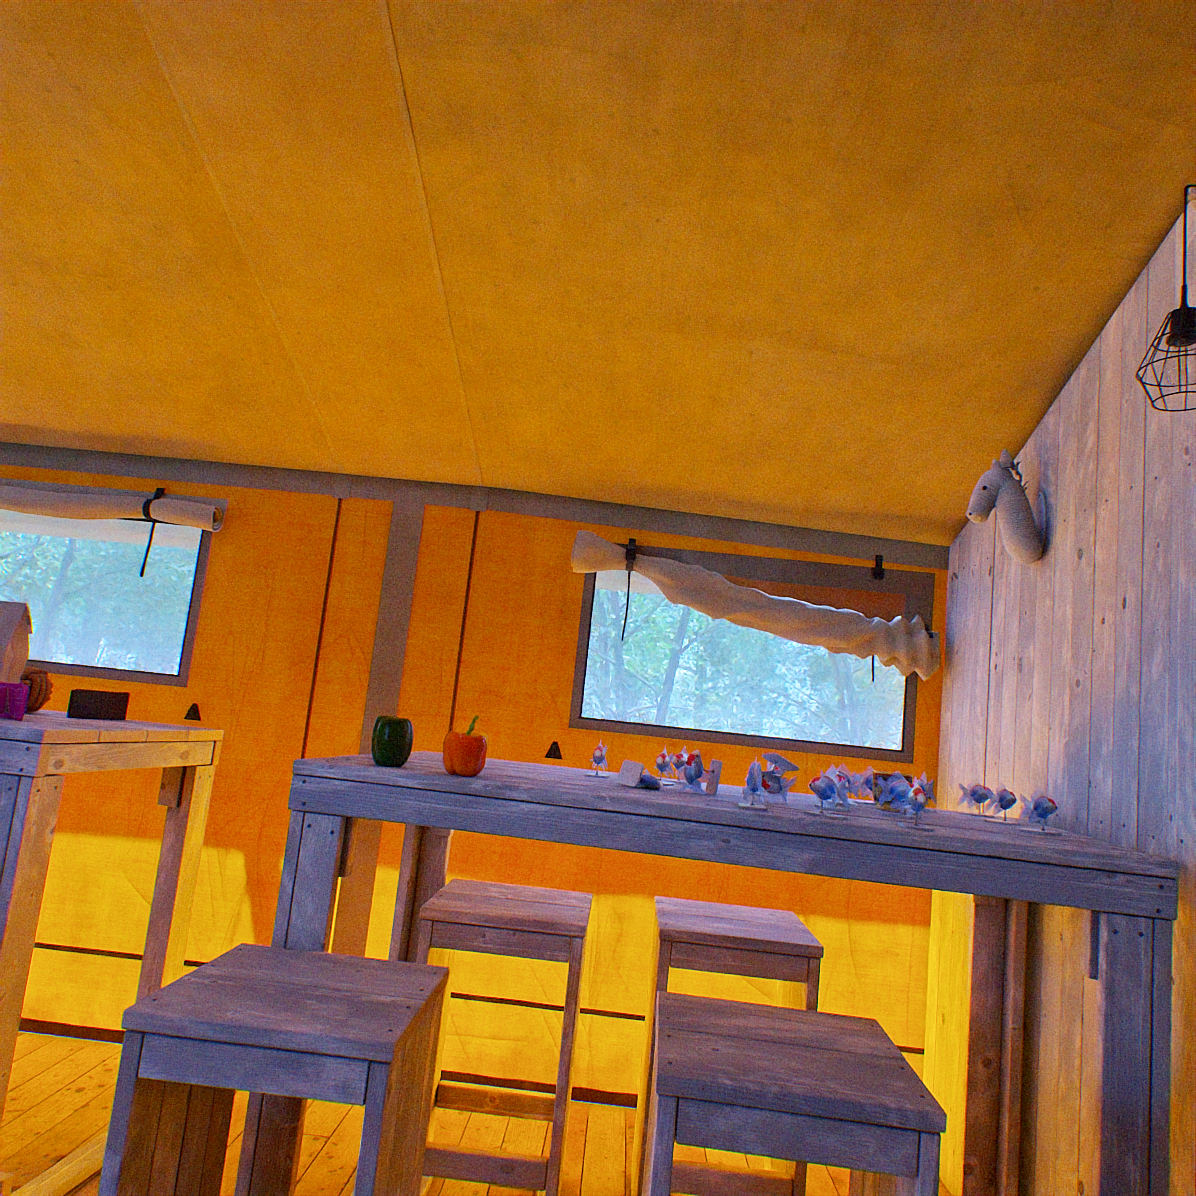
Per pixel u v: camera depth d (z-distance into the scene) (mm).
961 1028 2562
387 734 1796
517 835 1672
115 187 2150
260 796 3054
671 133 1825
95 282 2439
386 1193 1322
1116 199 1849
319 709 3090
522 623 3108
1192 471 1726
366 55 1800
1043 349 2236
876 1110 1224
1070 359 2261
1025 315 2139
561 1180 2262
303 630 3129
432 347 2554
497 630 3109
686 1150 2623
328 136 1972
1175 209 1866
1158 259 1921
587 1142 2609
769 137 1810
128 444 3173
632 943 2942
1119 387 2032
